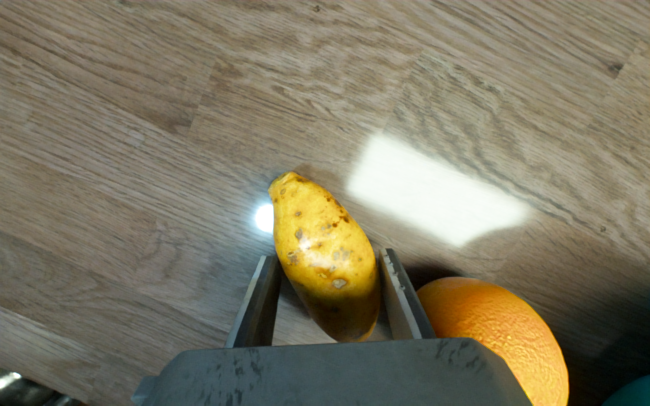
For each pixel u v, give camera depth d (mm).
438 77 145
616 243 155
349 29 143
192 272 166
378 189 155
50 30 147
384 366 64
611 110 145
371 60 145
